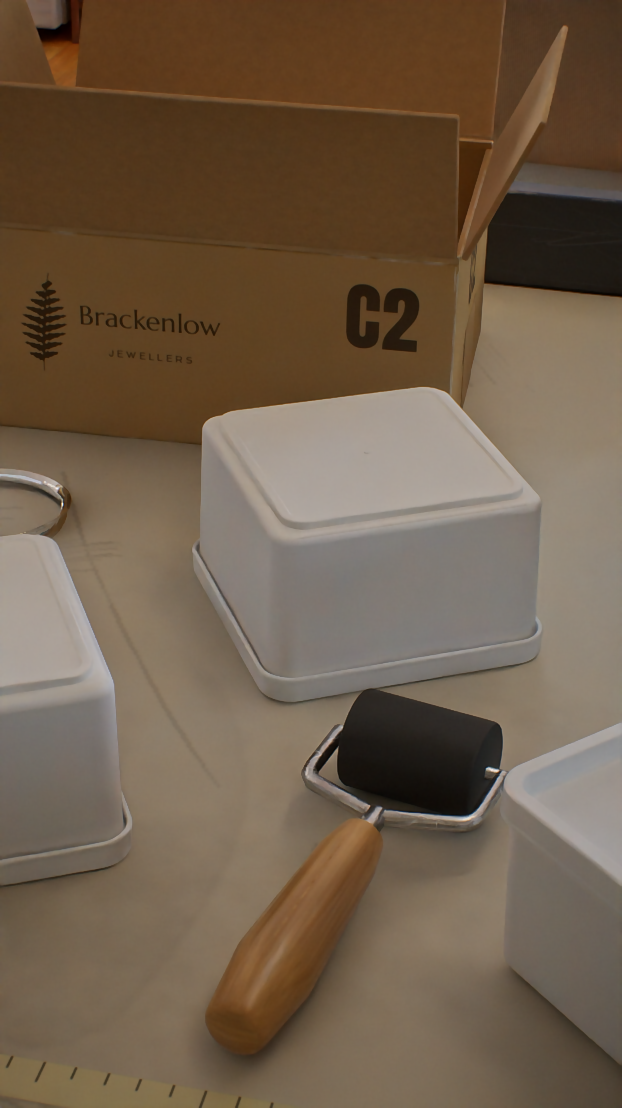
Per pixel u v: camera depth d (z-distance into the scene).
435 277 0.902
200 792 0.729
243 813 0.719
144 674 0.794
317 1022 0.628
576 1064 0.615
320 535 0.751
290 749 0.752
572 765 0.629
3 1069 0.608
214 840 0.705
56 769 0.668
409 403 0.842
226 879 0.687
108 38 1.059
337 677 0.778
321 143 0.854
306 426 0.822
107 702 0.664
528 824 0.605
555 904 0.610
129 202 0.898
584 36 2.237
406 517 0.763
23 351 0.955
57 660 0.669
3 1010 0.630
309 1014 0.631
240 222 0.897
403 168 0.857
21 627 0.687
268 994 0.607
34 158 0.887
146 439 0.968
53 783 0.670
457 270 0.899
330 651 0.775
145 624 0.826
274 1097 0.601
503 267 1.138
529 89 0.996
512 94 2.297
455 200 0.867
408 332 0.917
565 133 2.305
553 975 0.623
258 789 0.731
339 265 0.907
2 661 0.668
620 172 2.564
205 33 1.051
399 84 1.038
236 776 0.737
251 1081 0.606
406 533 0.762
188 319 0.933
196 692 0.784
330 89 1.043
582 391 1.024
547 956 0.623
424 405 0.841
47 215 0.913
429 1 1.035
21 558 0.726
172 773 0.738
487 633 0.795
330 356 0.930
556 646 0.817
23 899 0.676
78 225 0.915
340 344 0.926
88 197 0.900
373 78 1.040
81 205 0.905
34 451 0.955
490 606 0.790
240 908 0.674
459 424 0.826
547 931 0.619
